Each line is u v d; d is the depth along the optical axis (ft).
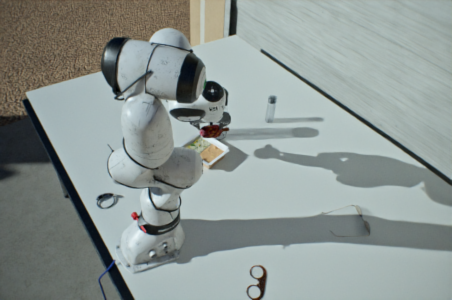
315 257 4.154
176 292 3.789
